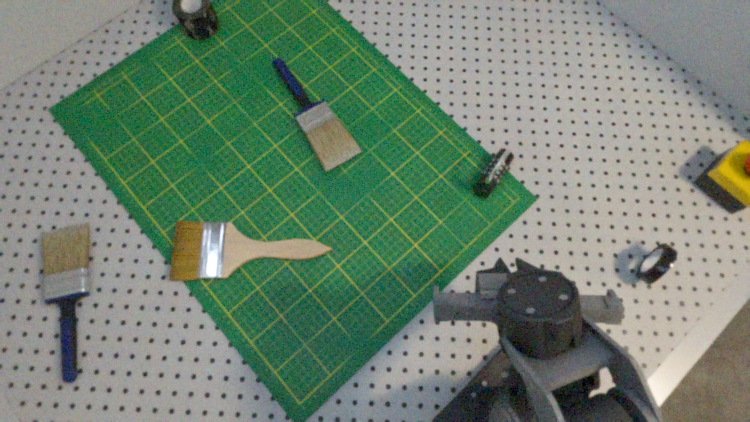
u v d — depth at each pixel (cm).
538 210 70.1
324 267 66.7
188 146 72.3
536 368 36.6
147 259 67.0
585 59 78.6
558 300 36.9
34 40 73.2
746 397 134.9
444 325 64.7
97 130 73.0
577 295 36.8
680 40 75.5
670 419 132.8
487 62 78.1
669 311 65.7
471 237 68.3
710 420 132.9
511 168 72.2
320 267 66.7
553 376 35.6
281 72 75.1
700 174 72.0
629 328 64.9
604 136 74.1
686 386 135.6
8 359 62.6
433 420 60.0
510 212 69.6
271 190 70.2
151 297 65.4
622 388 35.7
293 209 69.3
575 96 76.3
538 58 78.5
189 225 67.3
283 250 66.1
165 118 73.8
